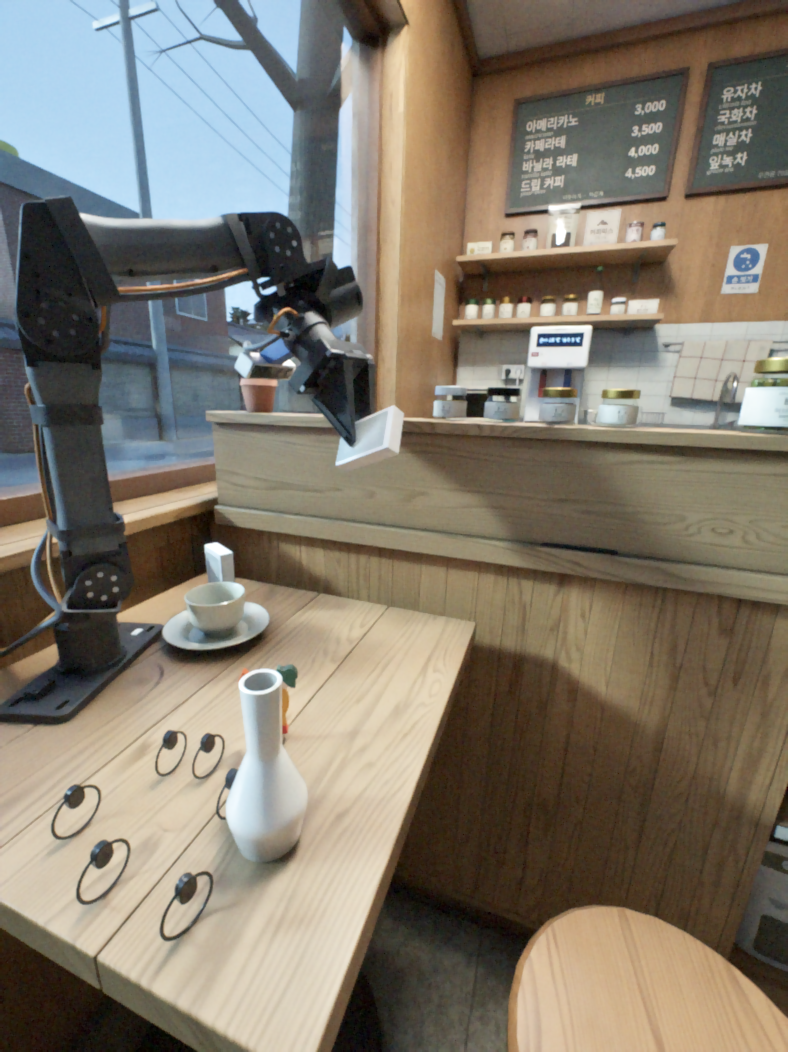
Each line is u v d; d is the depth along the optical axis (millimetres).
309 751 411
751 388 527
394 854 331
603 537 609
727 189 2106
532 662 703
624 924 522
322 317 564
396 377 1799
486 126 2397
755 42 1978
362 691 498
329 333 554
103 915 278
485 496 651
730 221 2154
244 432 767
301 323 544
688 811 676
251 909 283
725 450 537
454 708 774
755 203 2108
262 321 581
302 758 403
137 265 444
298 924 276
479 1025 769
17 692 465
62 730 428
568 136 2267
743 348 2205
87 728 432
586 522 612
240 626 622
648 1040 427
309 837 331
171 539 793
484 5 1994
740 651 597
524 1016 441
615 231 2154
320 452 726
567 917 528
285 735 430
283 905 286
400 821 345
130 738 421
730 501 548
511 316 2401
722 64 2008
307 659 556
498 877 832
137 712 455
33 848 317
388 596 763
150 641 575
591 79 2201
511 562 649
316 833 334
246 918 278
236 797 307
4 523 620
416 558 727
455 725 782
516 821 788
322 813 350
